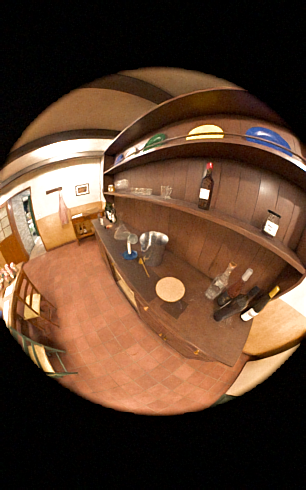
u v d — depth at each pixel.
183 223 0.699
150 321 0.705
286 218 0.190
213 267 0.611
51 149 0.430
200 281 0.624
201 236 0.622
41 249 1.729
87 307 1.002
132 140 0.726
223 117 0.164
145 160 0.657
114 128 0.672
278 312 0.216
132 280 0.600
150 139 0.583
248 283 0.425
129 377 0.299
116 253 0.815
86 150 1.122
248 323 0.292
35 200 1.000
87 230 2.586
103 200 2.290
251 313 0.281
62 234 2.004
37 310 0.327
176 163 0.555
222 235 0.510
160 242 0.787
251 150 0.146
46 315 0.535
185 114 0.263
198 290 0.560
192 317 0.406
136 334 0.845
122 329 0.871
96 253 2.081
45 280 1.039
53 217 1.628
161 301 0.492
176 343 0.482
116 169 0.980
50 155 0.563
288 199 0.152
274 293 0.199
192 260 0.737
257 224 0.335
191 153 0.405
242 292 0.462
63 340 0.397
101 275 1.580
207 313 0.417
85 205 2.235
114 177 1.342
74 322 0.721
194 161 0.463
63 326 0.578
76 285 1.257
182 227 0.717
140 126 0.453
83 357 0.343
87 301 1.084
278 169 0.121
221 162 0.356
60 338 0.393
